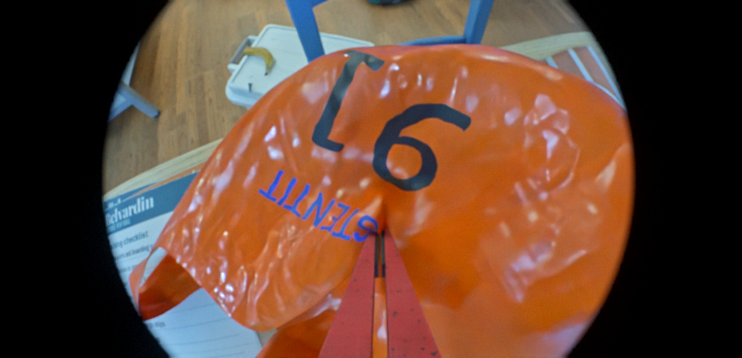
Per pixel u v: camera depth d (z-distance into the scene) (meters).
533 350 0.079
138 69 1.330
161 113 1.193
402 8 1.329
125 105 0.995
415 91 0.121
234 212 0.161
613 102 0.078
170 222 0.167
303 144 0.160
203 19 1.412
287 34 0.854
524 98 0.094
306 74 0.151
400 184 0.152
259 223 0.160
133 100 1.002
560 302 0.074
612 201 0.068
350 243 0.136
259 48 0.796
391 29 1.278
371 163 0.161
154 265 0.215
